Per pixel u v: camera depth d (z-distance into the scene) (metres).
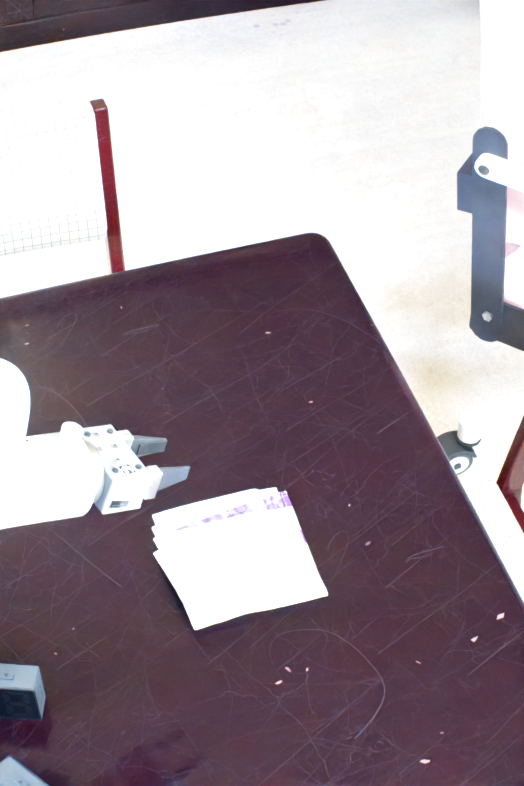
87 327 1.799
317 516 1.587
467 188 1.922
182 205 2.880
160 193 2.908
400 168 2.970
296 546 1.549
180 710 1.411
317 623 1.486
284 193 2.908
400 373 1.748
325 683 1.434
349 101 3.142
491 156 1.849
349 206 2.879
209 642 1.470
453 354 2.583
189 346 1.775
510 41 1.801
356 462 1.643
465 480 2.375
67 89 3.179
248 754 1.375
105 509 1.219
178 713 1.408
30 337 1.786
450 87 3.188
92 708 1.411
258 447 1.659
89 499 1.197
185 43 3.313
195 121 3.086
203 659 1.455
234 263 1.883
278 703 1.417
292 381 1.733
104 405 1.705
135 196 2.902
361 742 1.384
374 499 1.604
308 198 2.897
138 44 3.311
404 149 3.017
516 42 1.798
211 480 1.624
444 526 1.577
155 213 2.863
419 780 1.352
